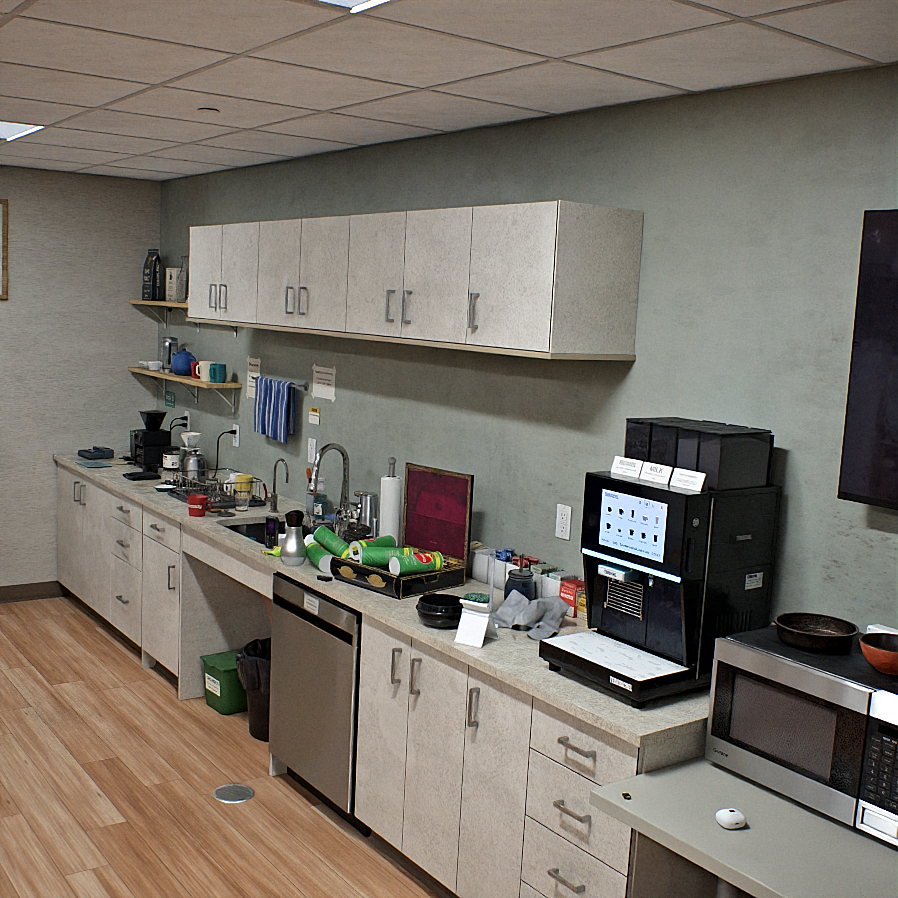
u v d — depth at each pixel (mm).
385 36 2655
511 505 3899
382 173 4501
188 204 6144
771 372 2964
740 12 2269
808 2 2164
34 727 4510
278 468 5356
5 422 6126
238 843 3650
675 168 3213
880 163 2669
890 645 2470
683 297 3209
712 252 3114
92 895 3273
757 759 2519
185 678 4915
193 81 3335
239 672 4520
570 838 2785
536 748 2883
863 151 2706
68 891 3286
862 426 2630
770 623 2969
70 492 6125
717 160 3084
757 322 2995
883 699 2249
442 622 3274
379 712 3518
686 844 2252
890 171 2648
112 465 6010
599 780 2690
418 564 3652
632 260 3322
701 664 2809
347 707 3648
